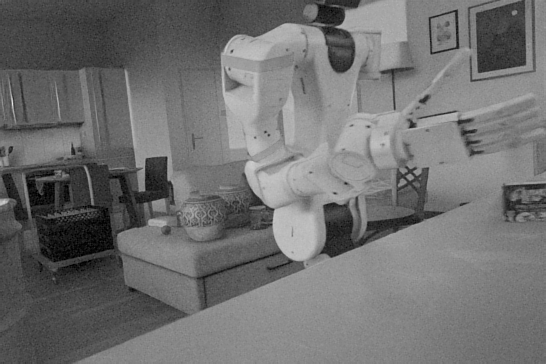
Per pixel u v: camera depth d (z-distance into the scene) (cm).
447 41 402.7
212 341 46.1
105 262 396.4
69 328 253.8
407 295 53.3
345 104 110.7
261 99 94.0
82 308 284.4
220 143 668.6
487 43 377.0
